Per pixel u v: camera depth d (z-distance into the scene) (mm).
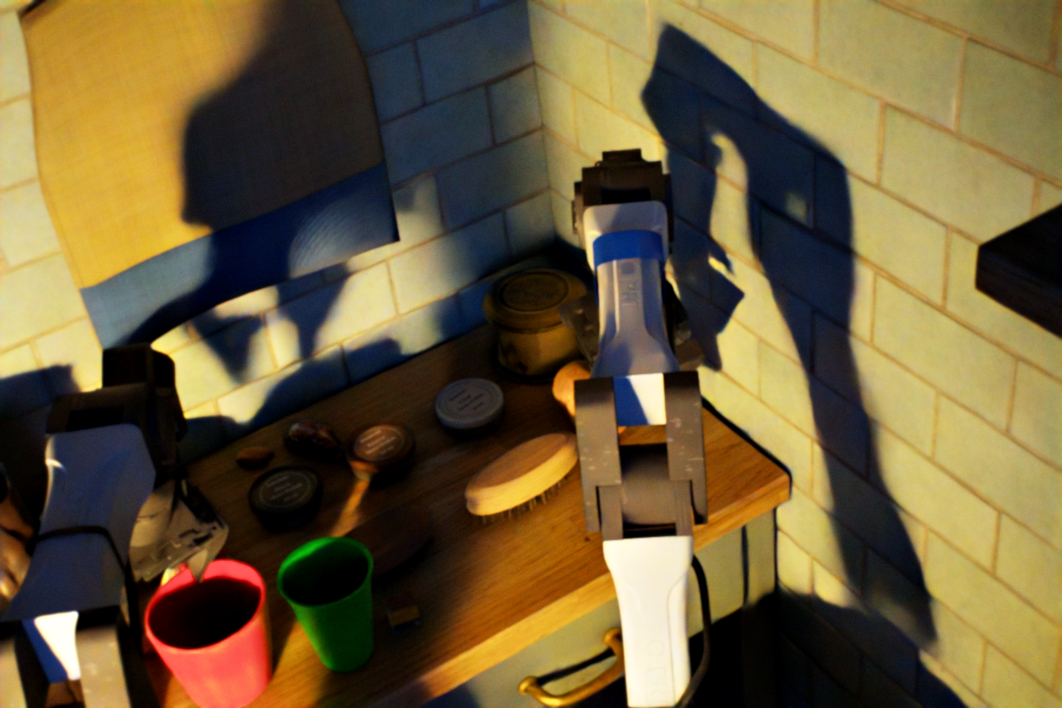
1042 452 1121
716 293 1449
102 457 1001
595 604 1384
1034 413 1111
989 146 1037
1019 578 1212
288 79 1349
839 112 1167
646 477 1058
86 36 1250
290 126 1368
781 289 1344
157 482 1112
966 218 1089
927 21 1044
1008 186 1037
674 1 1309
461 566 1407
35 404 1463
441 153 1581
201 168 1338
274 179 1381
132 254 1363
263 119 1346
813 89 1185
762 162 1289
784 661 1651
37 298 1411
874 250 1201
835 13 1123
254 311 1549
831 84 1162
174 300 1419
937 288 1151
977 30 1003
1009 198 1041
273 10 1317
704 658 1058
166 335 1506
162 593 1296
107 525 955
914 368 1218
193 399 1561
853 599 1460
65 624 891
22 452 1482
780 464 1477
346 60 1392
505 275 1644
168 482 1118
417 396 1624
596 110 1512
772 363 1411
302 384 1629
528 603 1358
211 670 1251
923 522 1302
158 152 1316
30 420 1470
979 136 1042
